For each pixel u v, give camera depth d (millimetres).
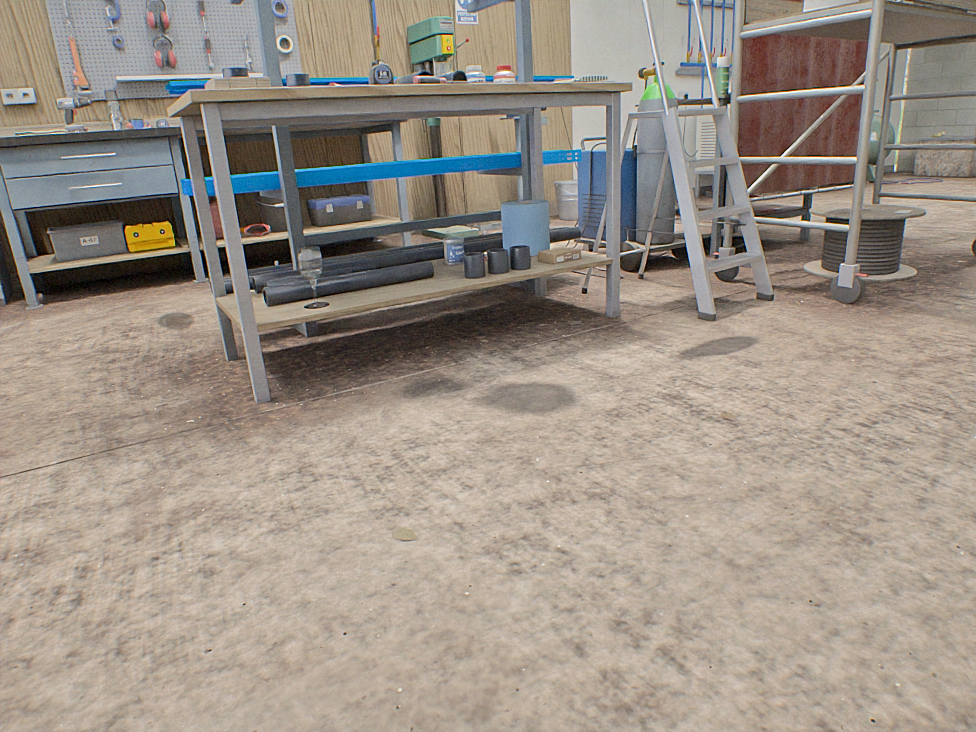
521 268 2368
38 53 3705
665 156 2842
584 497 1311
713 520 1205
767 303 2633
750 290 2855
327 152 4743
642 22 5935
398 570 1121
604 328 2431
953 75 7916
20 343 2750
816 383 1801
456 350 2283
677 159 2419
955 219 4486
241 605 1054
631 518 1229
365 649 946
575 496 1317
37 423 1861
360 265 2417
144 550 1218
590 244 3657
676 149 2414
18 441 1744
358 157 4872
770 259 3481
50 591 1110
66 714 853
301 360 2281
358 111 1845
